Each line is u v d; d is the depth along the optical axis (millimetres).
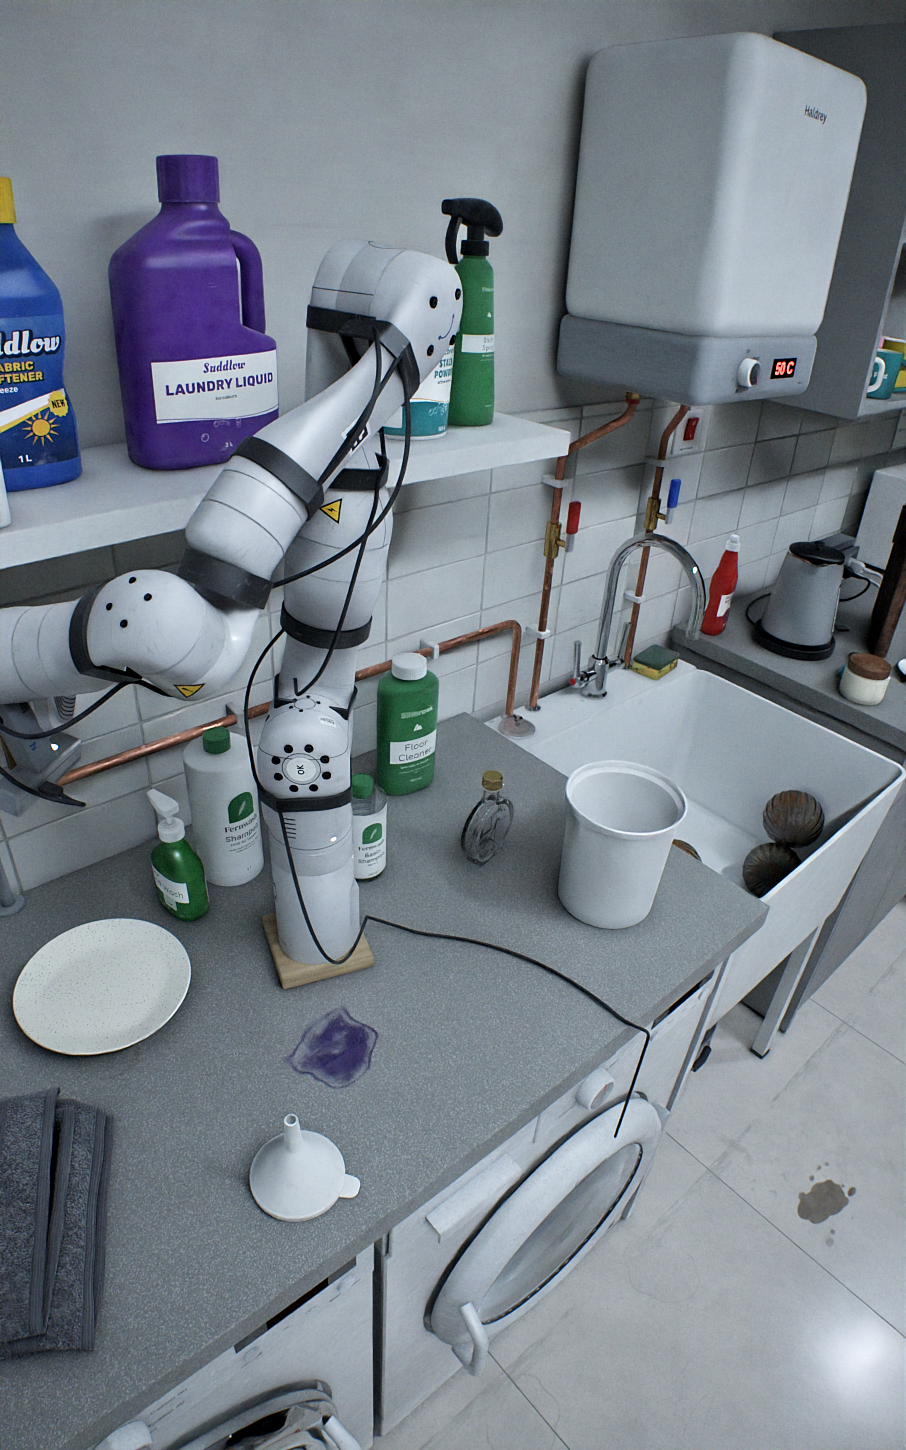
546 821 1222
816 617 1676
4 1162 686
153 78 751
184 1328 621
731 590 1746
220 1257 673
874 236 1256
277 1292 651
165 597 524
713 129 929
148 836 1157
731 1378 1295
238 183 852
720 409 1615
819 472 2019
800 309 1141
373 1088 830
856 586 2105
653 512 1548
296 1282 660
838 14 1343
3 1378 576
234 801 1009
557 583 1512
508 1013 920
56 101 709
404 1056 866
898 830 1764
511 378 1232
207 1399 718
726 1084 1822
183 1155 754
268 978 949
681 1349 1338
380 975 961
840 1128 1719
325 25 828
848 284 1316
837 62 1201
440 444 923
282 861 877
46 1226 642
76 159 743
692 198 982
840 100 997
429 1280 958
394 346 581
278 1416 787
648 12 1085
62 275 784
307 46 828
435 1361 1165
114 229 795
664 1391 1279
